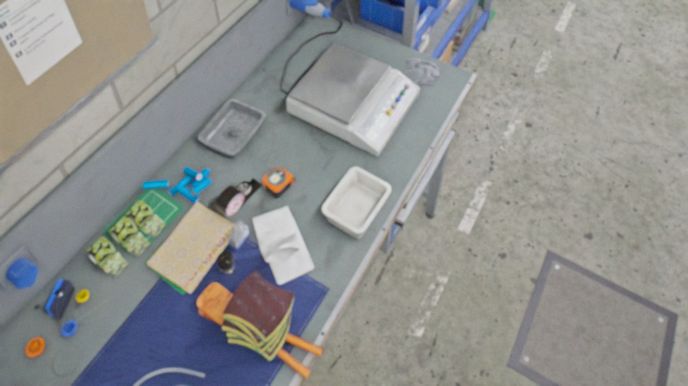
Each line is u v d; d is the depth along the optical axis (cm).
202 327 147.9
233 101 197.7
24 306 151.6
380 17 240.5
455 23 292.7
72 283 156.1
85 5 136.1
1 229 139.1
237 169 182.5
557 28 363.8
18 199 140.5
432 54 276.5
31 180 142.0
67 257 159.7
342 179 173.2
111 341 145.3
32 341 143.8
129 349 144.0
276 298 139.5
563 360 224.4
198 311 150.8
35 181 143.2
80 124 149.9
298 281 156.6
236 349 144.2
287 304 138.6
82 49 139.8
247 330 136.6
